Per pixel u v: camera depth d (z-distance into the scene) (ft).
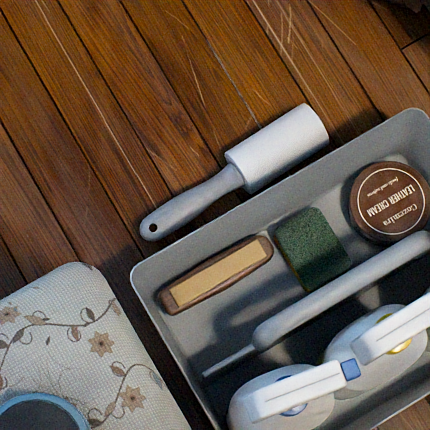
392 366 3.704
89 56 4.507
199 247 4.155
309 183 4.205
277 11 4.554
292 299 4.304
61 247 4.347
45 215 4.372
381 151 4.342
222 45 4.522
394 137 4.281
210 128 4.452
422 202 4.277
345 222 4.368
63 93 4.473
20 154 4.421
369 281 3.782
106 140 4.436
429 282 4.325
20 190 4.390
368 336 3.401
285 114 4.343
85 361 3.490
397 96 4.490
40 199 4.384
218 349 4.262
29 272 4.325
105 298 3.564
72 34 4.523
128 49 4.514
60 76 4.487
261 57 4.514
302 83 4.494
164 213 4.255
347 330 3.799
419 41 4.537
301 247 4.251
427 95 4.492
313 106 4.475
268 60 4.512
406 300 4.309
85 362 3.489
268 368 4.250
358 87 4.494
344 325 4.287
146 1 4.556
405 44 4.533
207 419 4.221
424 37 4.541
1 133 4.436
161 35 4.528
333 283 3.773
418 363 4.261
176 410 3.517
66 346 3.498
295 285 4.315
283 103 4.476
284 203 4.248
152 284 4.222
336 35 4.538
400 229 4.255
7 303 3.552
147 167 4.416
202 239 4.097
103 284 3.591
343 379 3.355
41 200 4.383
